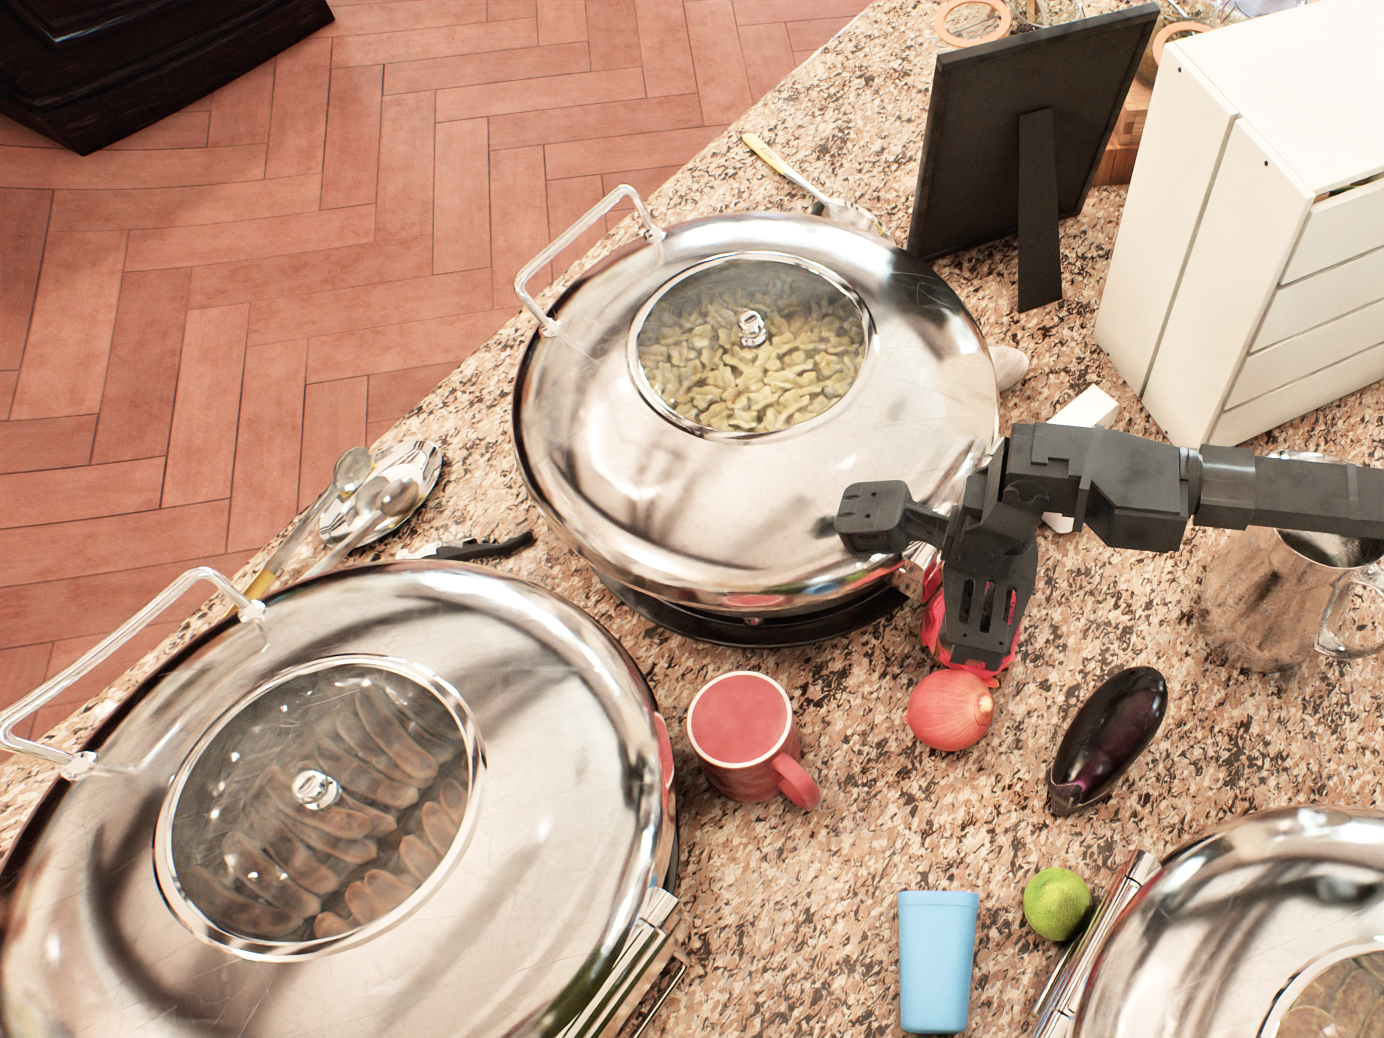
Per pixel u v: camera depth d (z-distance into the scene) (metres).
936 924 0.819
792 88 1.349
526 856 0.698
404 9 2.733
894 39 1.413
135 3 2.348
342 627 0.758
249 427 2.088
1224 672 1.010
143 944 0.646
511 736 0.730
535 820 0.709
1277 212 0.841
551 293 1.156
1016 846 0.913
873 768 0.934
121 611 1.881
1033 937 0.878
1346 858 0.755
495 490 1.033
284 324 2.216
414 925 0.663
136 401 2.093
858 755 0.939
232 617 0.783
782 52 2.767
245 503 2.007
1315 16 0.918
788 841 0.898
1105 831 0.926
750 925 0.863
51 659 1.830
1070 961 0.779
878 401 0.893
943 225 1.174
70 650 1.840
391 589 0.790
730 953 0.851
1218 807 0.946
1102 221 1.284
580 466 0.860
